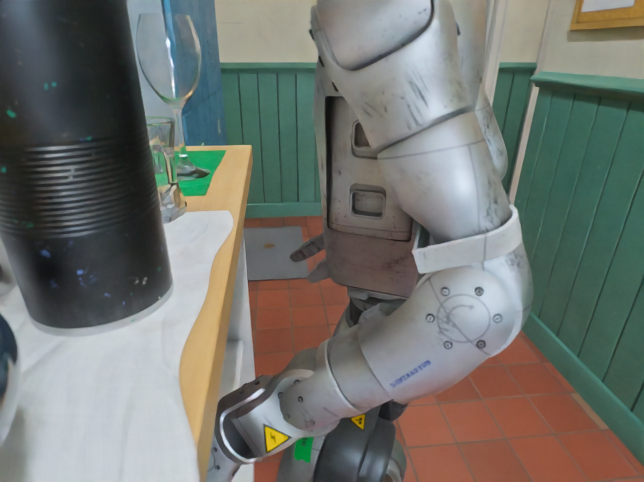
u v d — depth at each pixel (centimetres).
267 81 254.0
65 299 26.0
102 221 24.9
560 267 150.7
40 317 27.0
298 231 266.7
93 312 26.7
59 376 23.9
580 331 142.0
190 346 26.4
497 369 153.0
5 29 19.5
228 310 34.1
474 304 24.4
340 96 33.6
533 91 270.7
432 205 24.3
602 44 127.4
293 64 250.2
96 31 21.8
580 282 141.0
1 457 19.1
